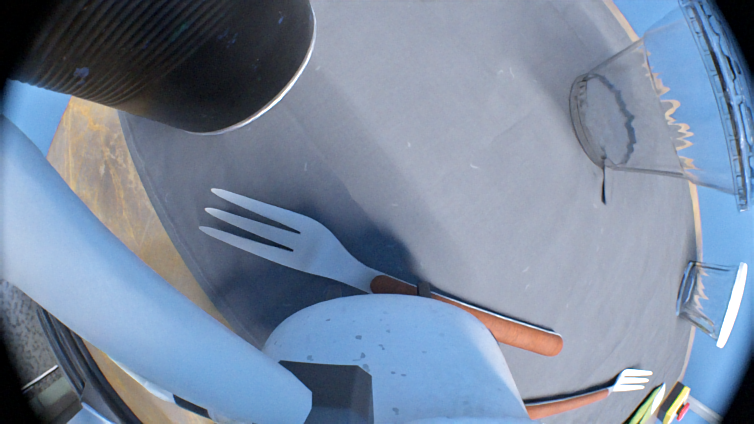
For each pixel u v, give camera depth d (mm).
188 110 87
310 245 134
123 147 125
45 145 102
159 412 141
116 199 127
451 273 140
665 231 151
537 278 144
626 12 126
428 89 133
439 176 136
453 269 140
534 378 150
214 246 133
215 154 130
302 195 134
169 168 128
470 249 140
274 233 126
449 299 130
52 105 85
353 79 131
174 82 63
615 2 130
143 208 130
